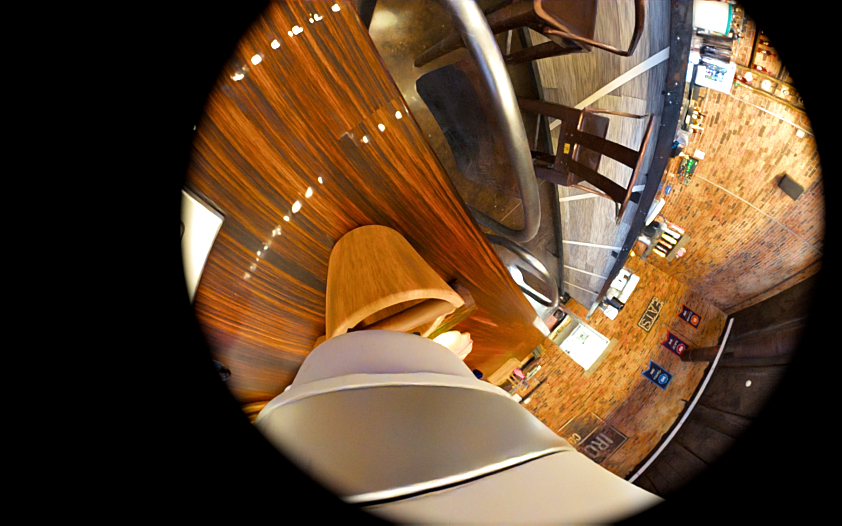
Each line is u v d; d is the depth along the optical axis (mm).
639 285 5537
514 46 1015
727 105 1550
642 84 727
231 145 56
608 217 1754
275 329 124
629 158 489
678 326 4236
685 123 2060
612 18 554
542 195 2114
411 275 128
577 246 2671
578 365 4711
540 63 1081
